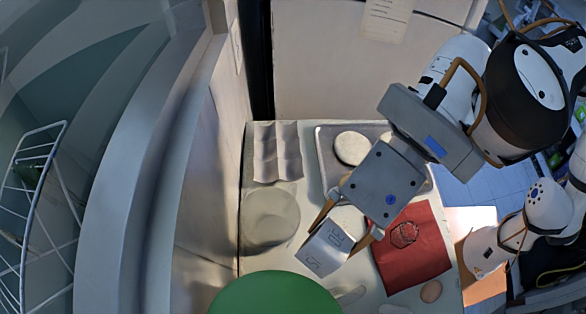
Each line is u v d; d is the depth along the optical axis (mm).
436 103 128
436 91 125
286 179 451
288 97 642
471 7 350
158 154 189
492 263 388
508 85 102
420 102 130
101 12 354
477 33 2079
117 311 93
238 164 461
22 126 471
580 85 51
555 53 66
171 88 214
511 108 104
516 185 1406
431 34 444
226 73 354
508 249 326
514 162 143
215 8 305
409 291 337
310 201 444
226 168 355
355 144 508
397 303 326
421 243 389
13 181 406
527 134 98
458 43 189
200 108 237
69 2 269
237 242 399
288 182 467
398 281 348
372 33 462
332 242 263
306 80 591
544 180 228
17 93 396
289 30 458
